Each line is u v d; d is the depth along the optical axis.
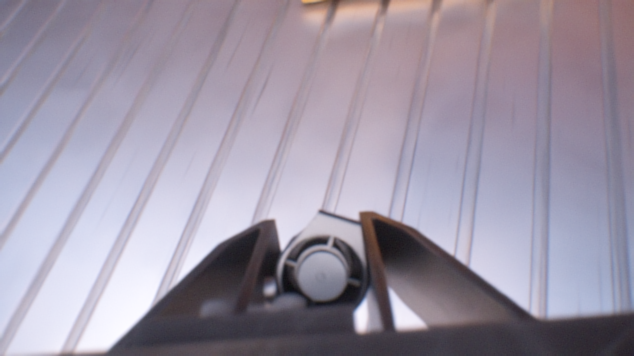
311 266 0.085
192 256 0.335
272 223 0.107
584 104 0.365
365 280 0.083
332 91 0.400
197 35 0.455
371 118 0.381
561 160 0.342
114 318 0.318
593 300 0.290
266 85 0.412
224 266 0.099
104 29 0.476
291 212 0.345
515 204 0.329
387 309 0.069
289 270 0.106
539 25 0.414
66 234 0.365
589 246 0.308
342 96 0.396
